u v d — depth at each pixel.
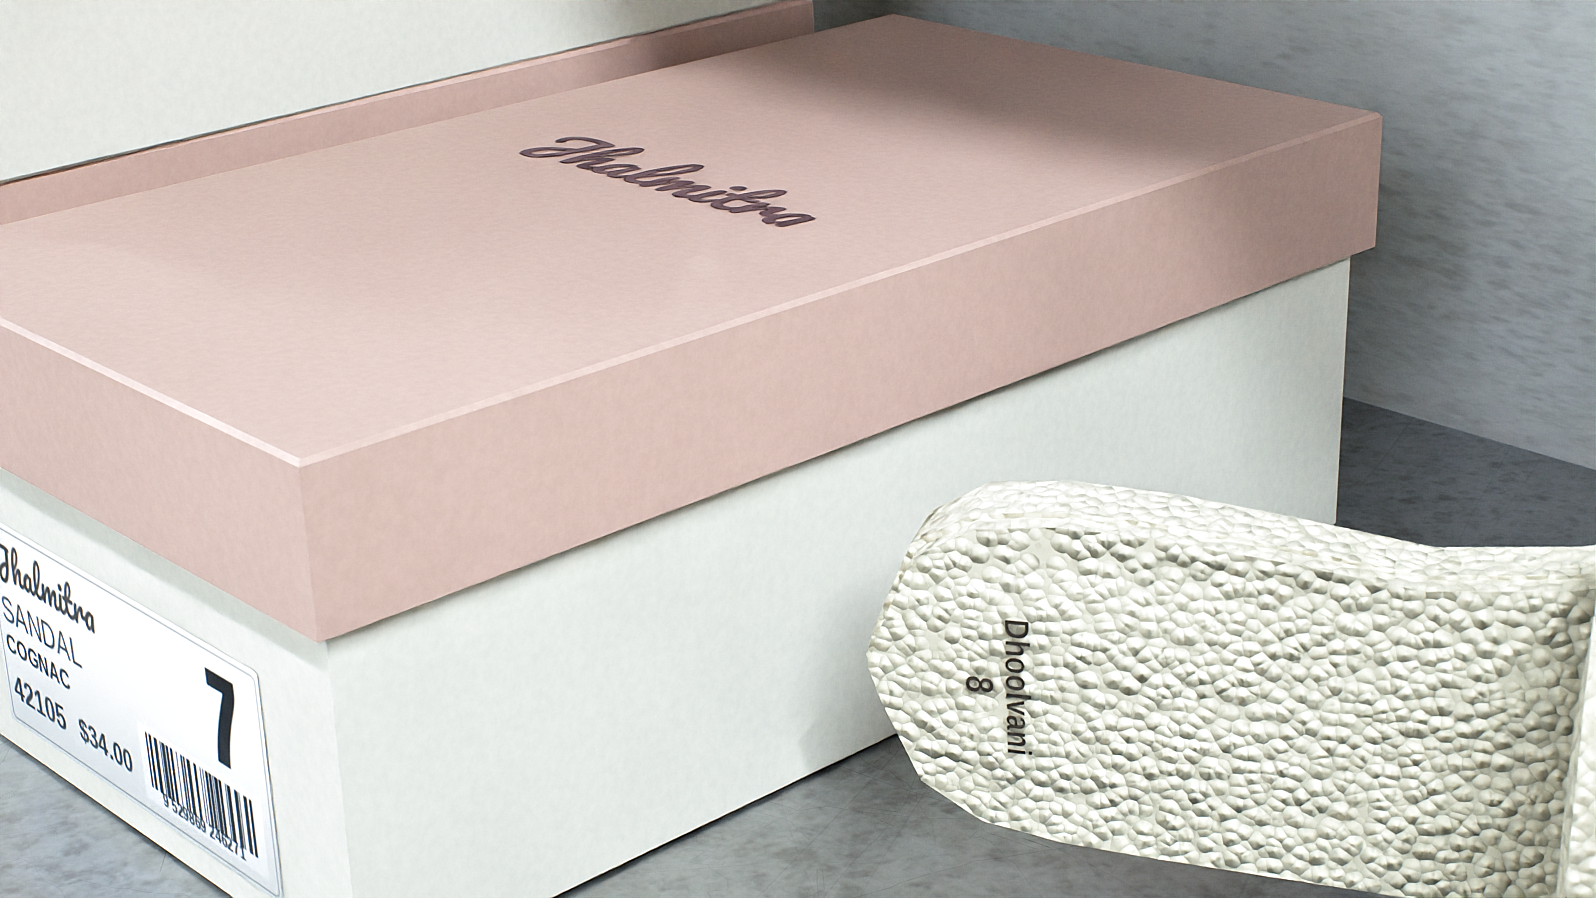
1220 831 0.494
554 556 0.494
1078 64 0.688
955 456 0.566
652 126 0.641
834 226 0.560
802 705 0.553
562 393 0.479
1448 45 0.734
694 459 0.507
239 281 0.535
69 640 0.544
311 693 0.472
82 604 0.534
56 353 0.501
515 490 0.478
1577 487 0.696
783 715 0.550
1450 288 0.756
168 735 0.521
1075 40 0.834
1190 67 0.803
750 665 0.539
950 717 0.500
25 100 0.606
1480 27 0.725
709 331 0.501
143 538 0.495
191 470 0.473
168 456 0.478
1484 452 0.721
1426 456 0.719
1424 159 0.750
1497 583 0.457
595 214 0.573
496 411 0.470
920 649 0.495
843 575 0.551
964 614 0.489
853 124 0.638
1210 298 0.607
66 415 0.506
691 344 0.498
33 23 0.603
